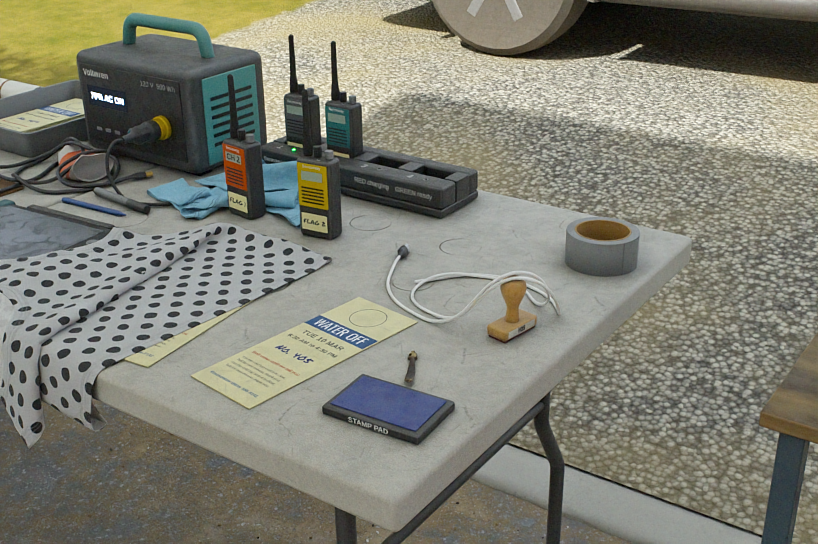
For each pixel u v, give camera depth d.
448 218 1.609
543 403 1.635
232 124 1.583
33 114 2.101
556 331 1.272
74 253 1.462
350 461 1.031
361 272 1.433
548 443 1.690
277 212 1.618
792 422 0.981
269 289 1.377
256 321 1.305
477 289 1.381
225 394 1.144
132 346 1.240
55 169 1.840
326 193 1.499
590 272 1.414
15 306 1.333
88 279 1.402
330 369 1.195
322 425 1.090
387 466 1.023
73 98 2.214
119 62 1.786
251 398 1.135
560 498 1.786
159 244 1.486
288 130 1.780
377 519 0.999
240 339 1.263
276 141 1.806
